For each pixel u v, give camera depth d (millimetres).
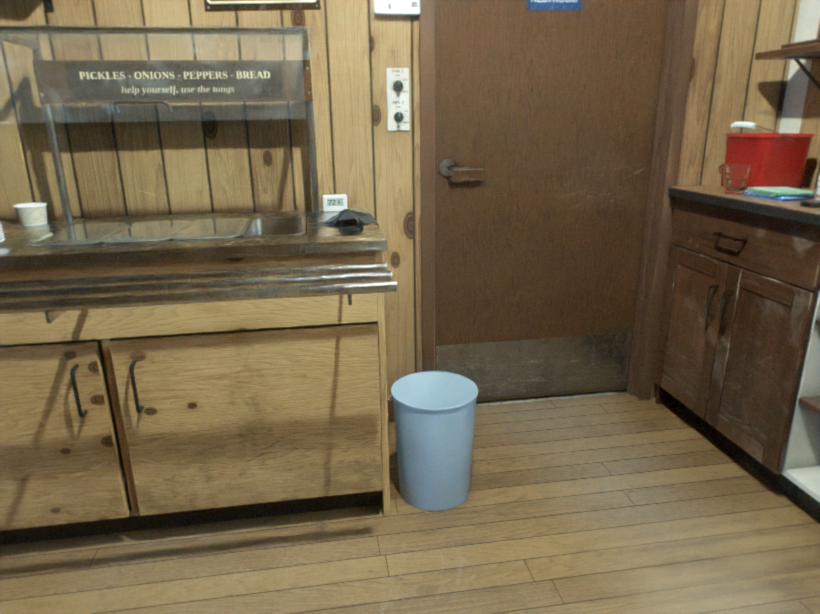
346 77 1963
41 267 1436
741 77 2170
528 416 2393
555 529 1733
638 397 2523
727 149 2131
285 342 1568
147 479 1625
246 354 1561
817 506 1764
